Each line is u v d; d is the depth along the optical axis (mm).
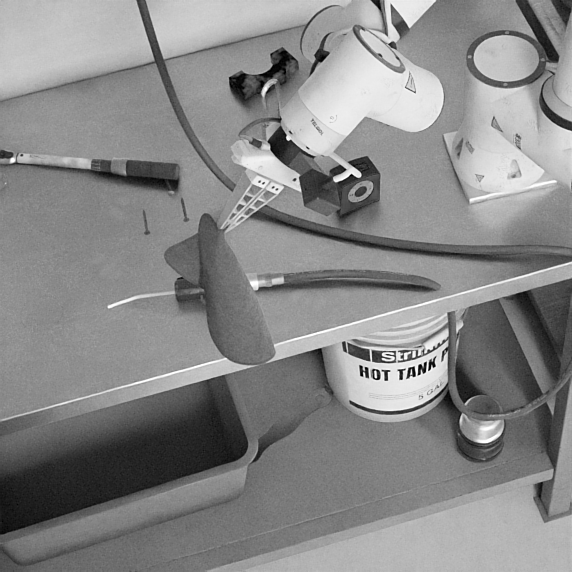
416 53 2435
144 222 2244
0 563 2705
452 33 2459
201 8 2405
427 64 2418
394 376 2691
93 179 2311
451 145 2291
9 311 2164
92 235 2242
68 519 2560
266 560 2706
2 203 2292
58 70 2419
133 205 2273
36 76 2416
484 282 2143
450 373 2308
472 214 2221
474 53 2112
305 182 1687
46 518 2752
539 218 2208
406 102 1737
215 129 2359
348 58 1665
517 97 2072
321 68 1692
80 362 2101
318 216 2237
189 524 2731
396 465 2779
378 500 2737
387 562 2867
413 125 1790
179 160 2324
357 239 2196
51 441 2853
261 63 2443
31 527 2555
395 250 2188
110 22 2372
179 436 2843
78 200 2286
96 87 2433
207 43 2468
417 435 2816
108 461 2818
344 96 1675
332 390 2872
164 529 2728
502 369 2894
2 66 2378
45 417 2075
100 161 2302
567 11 2485
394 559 2870
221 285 1842
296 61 2410
